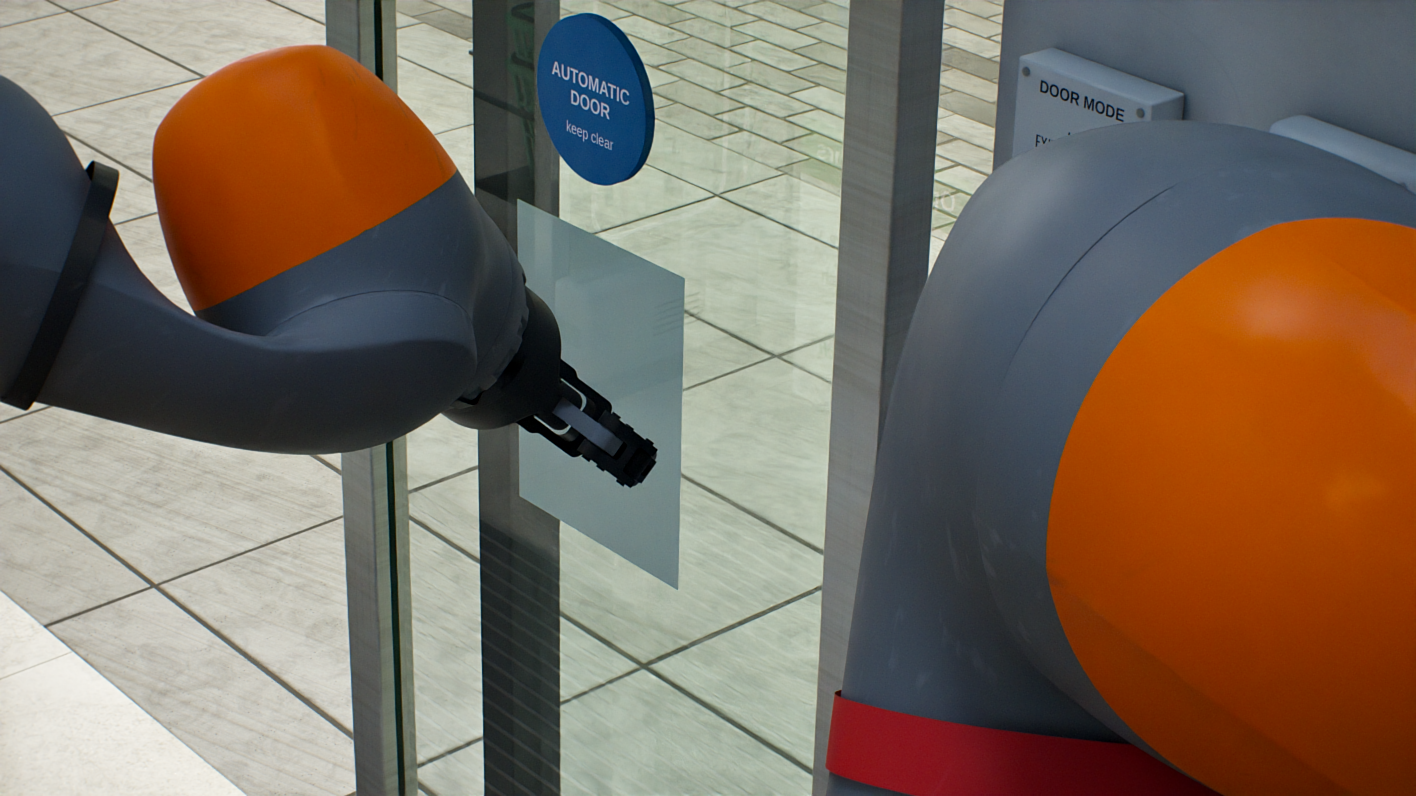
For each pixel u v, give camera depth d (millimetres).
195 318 1083
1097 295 555
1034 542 554
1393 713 500
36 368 1068
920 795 618
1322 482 500
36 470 4112
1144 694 536
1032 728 615
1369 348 507
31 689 3548
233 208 1116
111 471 4115
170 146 1131
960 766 614
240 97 1119
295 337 1103
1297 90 1561
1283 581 502
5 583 3800
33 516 3980
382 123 1132
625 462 1348
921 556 619
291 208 1111
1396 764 506
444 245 1142
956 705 619
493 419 1309
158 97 5638
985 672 614
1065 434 546
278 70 1123
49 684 3561
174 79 5744
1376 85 1516
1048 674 588
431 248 1135
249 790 3357
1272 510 504
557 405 1333
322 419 1123
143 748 3431
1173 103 1620
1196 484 515
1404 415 499
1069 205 586
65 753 3414
